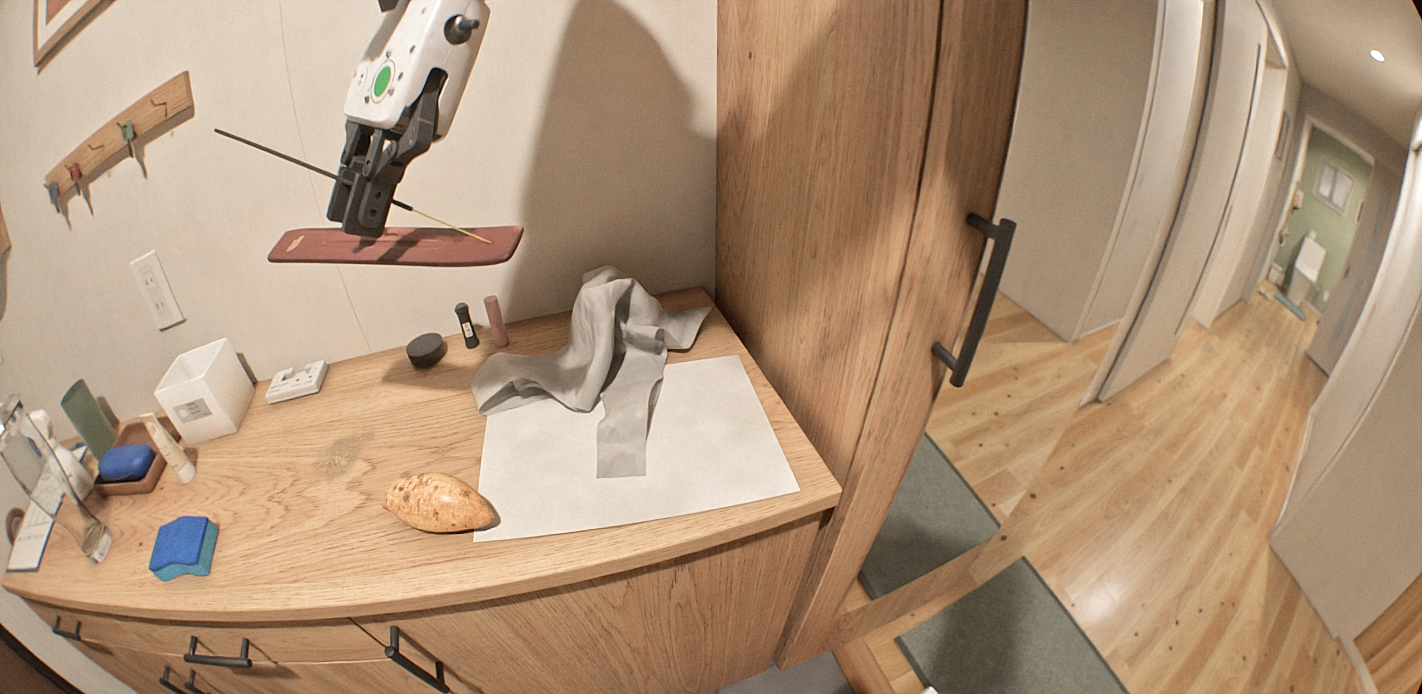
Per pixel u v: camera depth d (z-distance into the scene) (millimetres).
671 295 707
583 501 418
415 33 215
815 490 430
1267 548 913
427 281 577
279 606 286
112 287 335
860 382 408
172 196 344
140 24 191
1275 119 1252
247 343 503
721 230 661
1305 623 573
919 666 964
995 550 1216
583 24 465
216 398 415
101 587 201
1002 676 898
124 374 401
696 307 681
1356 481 516
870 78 299
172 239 371
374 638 376
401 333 602
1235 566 922
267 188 416
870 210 344
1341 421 773
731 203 605
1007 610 1049
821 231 418
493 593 353
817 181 404
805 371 507
